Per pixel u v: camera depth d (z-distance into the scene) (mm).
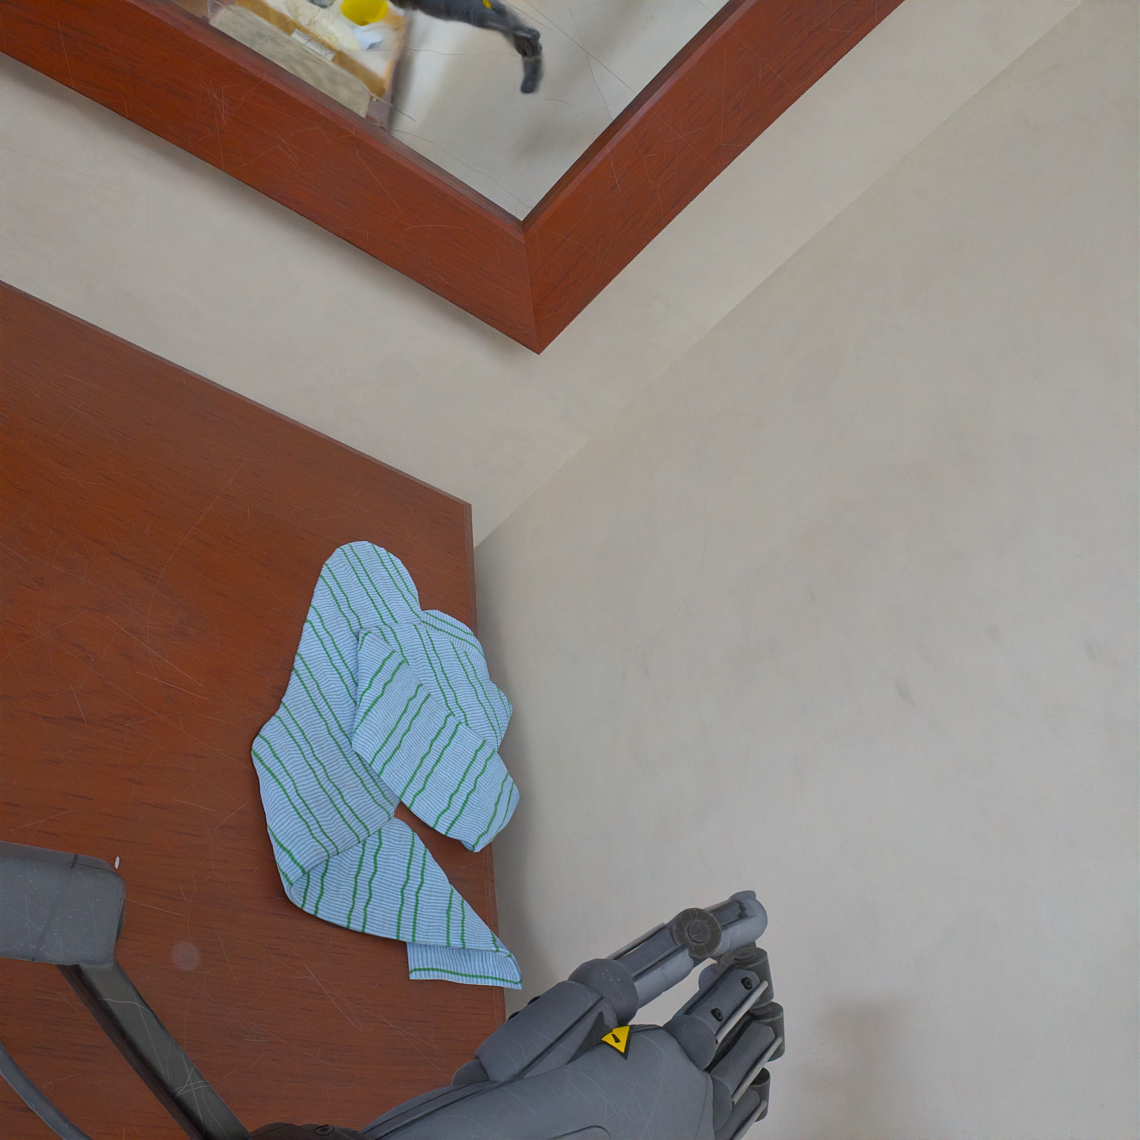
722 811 401
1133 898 250
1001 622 328
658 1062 178
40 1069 250
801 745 381
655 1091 174
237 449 497
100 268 452
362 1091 330
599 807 466
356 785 419
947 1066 273
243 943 336
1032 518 332
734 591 450
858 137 456
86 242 437
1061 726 293
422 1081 351
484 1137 156
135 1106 266
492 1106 162
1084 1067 238
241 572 450
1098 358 331
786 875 360
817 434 444
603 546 552
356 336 519
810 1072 312
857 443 421
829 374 453
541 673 553
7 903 123
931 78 430
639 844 433
